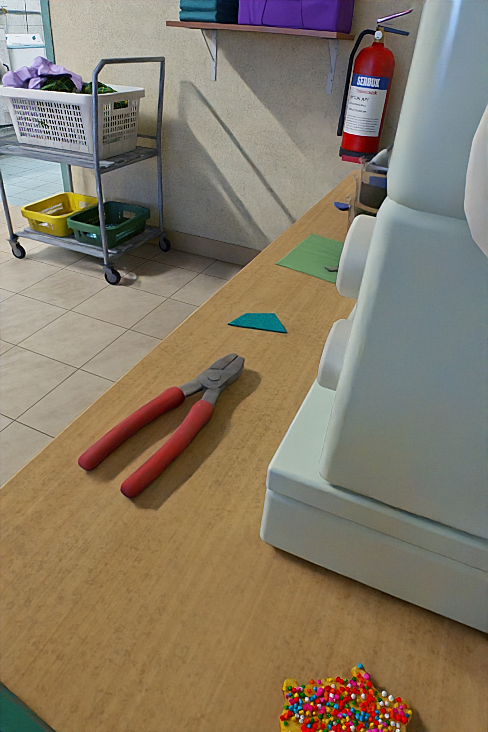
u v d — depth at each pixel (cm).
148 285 216.6
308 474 24.3
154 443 35.5
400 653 24.2
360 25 165.8
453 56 12.4
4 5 453.6
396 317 17.2
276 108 194.0
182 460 34.3
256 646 24.2
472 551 21.7
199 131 213.1
